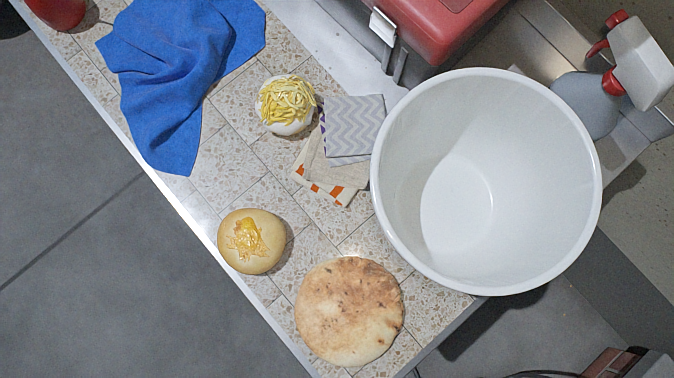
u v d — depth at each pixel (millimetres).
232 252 618
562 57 716
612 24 462
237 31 723
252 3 731
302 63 715
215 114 701
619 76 484
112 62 702
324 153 680
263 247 618
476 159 663
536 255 521
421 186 667
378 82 710
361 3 602
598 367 1417
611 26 465
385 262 660
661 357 1189
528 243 568
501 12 631
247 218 626
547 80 709
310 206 675
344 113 693
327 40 723
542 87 491
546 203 565
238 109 702
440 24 532
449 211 660
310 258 661
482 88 524
